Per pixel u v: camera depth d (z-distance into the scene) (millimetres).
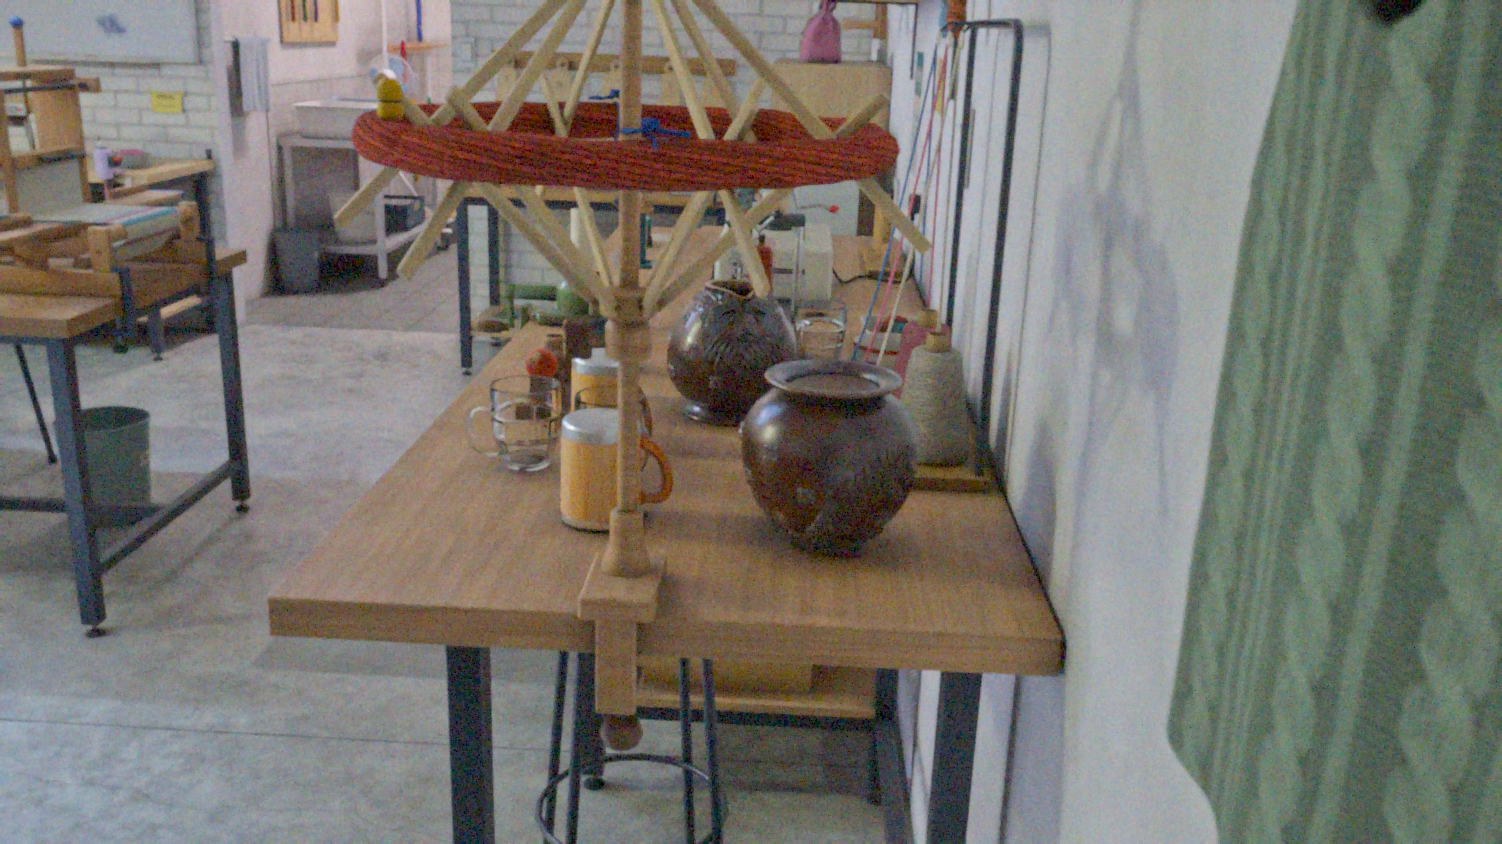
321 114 6529
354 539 1307
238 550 3420
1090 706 1057
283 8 6499
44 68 3070
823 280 2430
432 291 6688
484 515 1382
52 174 3060
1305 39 467
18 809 2294
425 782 2421
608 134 1278
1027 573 1286
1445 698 355
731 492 1478
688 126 1272
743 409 1720
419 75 8651
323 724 2604
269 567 3323
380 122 967
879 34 3329
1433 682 359
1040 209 1381
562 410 1693
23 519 3570
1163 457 884
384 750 2520
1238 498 529
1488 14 331
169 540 3467
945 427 1526
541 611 1166
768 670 2385
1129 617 951
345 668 2828
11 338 2772
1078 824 1079
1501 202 329
